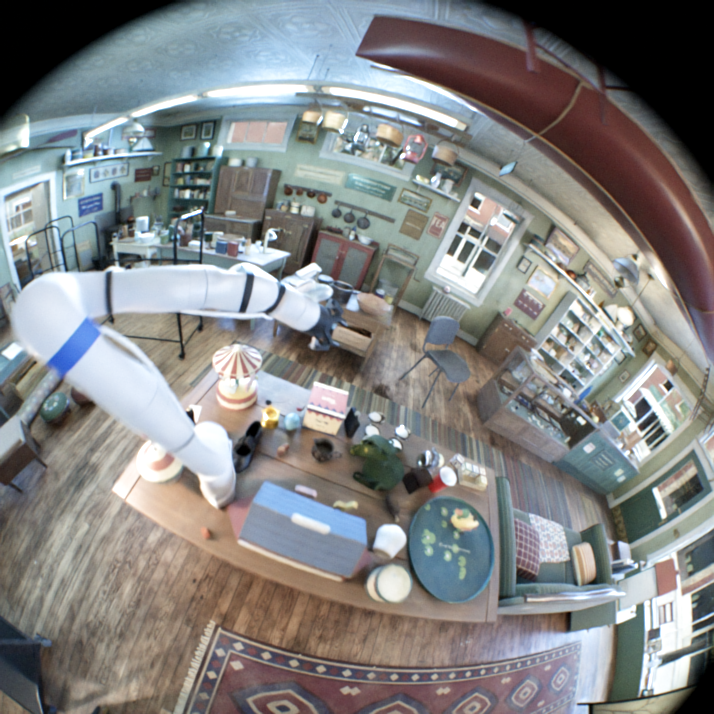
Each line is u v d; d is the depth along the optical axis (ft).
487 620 2.124
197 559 3.801
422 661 3.419
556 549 4.195
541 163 3.495
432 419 8.004
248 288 1.084
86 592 2.490
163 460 2.012
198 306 1.017
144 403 0.977
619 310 5.485
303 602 3.870
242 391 3.074
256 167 8.338
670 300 3.043
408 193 8.838
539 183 5.025
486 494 3.395
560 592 2.258
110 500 3.774
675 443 4.865
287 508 1.951
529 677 2.977
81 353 0.624
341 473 2.983
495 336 12.026
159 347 6.679
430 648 3.631
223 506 2.343
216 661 2.706
